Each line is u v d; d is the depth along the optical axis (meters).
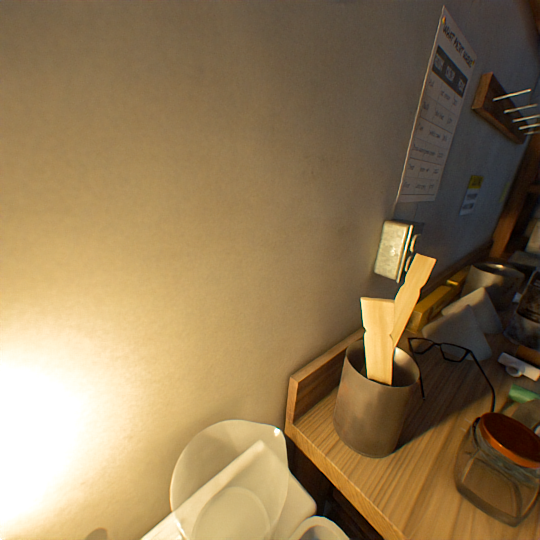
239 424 0.358
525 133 1.023
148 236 0.199
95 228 0.174
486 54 0.551
